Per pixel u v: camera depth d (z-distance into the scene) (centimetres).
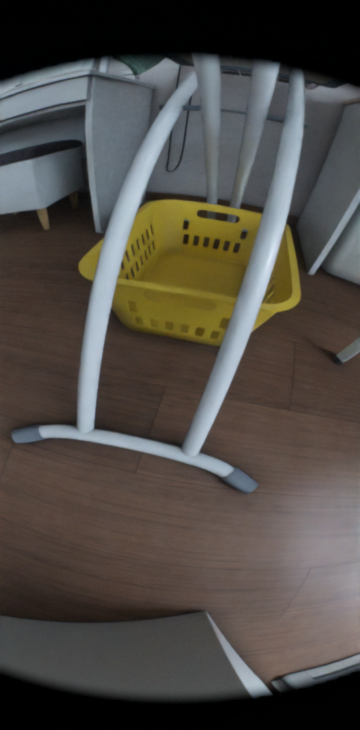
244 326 29.8
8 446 41.6
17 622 18.6
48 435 41.0
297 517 38.4
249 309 28.7
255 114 12.8
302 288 65.5
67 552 33.1
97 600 27.8
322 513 38.6
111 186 59.1
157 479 41.3
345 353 49.9
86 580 30.3
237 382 50.5
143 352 52.3
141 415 46.4
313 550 34.7
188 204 52.3
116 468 41.7
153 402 47.7
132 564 33.1
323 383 51.6
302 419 47.6
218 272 64.9
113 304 44.2
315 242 64.2
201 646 14.2
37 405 45.8
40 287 60.0
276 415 47.8
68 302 57.7
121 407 46.9
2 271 63.5
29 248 69.3
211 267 65.7
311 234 68.1
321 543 35.4
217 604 28.6
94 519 37.0
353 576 29.9
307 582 30.5
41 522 35.5
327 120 25.1
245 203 84.2
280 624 23.9
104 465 41.8
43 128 40.2
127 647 14.6
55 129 42.4
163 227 59.3
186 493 40.4
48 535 34.4
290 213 83.1
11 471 39.5
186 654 12.0
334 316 61.4
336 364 54.2
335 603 25.9
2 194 52.7
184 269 64.6
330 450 44.8
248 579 31.9
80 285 60.5
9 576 27.9
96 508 38.0
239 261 67.1
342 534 36.1
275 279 45.6
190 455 40.5
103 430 42.3
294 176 19.2
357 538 35.2
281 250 46.5
